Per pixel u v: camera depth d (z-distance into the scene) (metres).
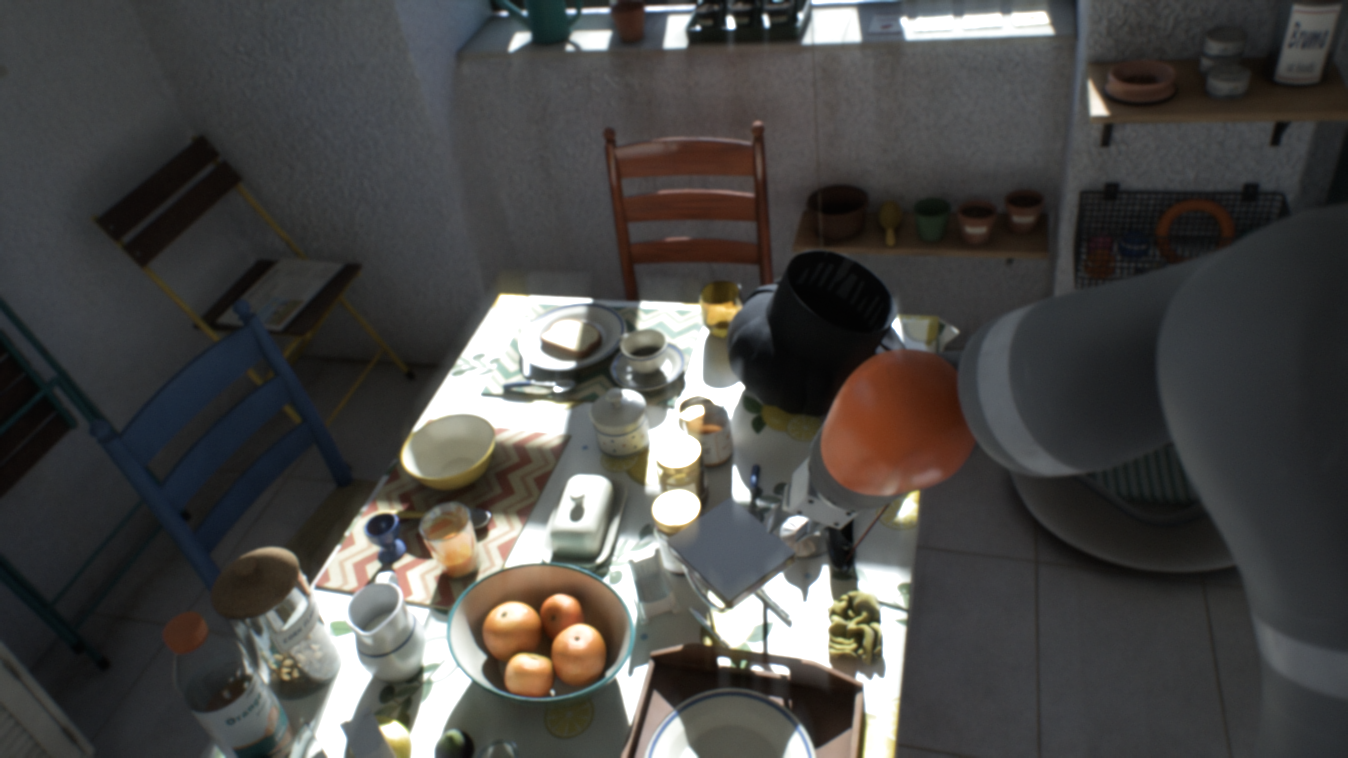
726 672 1.327
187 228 2.686
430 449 1.713
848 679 1.273
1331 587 0.614
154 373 2.829
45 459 2.524
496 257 3.052
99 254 2.636
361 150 2.779
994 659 2.170
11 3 2.375
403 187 2.823
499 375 1.891
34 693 2.042
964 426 0.924
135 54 2.711
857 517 1.515
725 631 1.394
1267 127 2.122
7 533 2.442
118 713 2.383
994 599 2.282
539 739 1.310
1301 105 1.878
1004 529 2.427
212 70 2.747
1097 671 2.119
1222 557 2.185
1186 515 2.222
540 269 3.189
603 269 3.121
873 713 1.274
